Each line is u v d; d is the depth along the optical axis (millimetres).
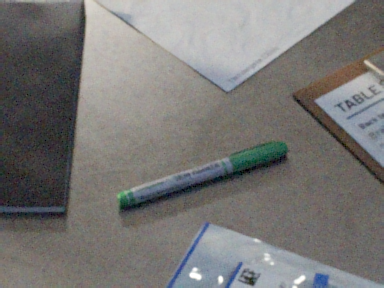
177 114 846
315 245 766
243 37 897
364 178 803
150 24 908
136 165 815
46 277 753
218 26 906
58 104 842
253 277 737
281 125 837
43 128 827
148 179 806
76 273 754
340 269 752
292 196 794
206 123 840
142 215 785
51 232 777
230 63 878
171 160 817
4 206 781
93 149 825
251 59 881
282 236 771
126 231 777
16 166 803
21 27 898
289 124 838
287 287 731
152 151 823
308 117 842
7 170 801
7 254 765
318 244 766
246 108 849
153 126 839
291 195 794
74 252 766
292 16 912
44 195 786
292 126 836
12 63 871
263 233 773
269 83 865
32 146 815
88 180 807
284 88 862
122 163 816
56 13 907
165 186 788
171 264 758
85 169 813
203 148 824
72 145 828
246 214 784
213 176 798
